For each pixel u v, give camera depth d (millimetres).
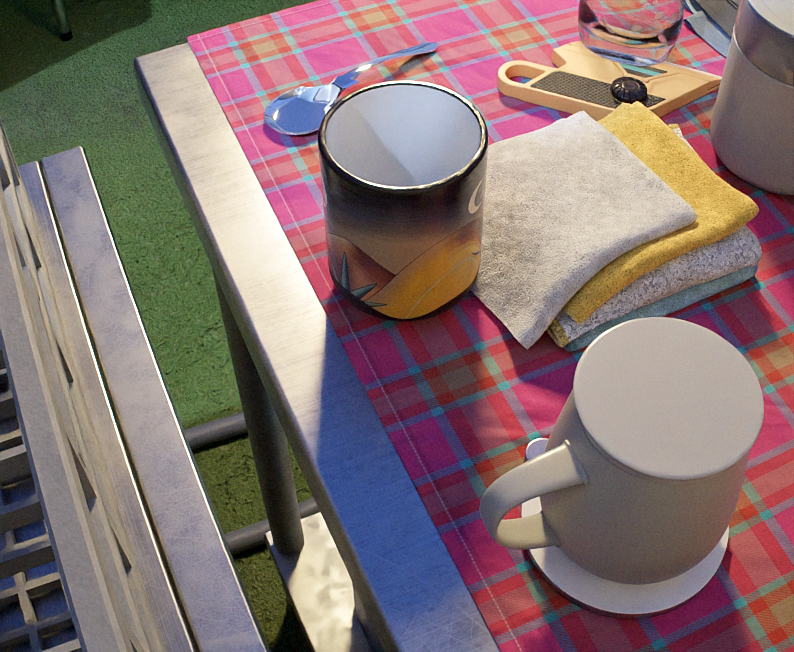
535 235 565
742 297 578
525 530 452
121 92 2104
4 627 516
